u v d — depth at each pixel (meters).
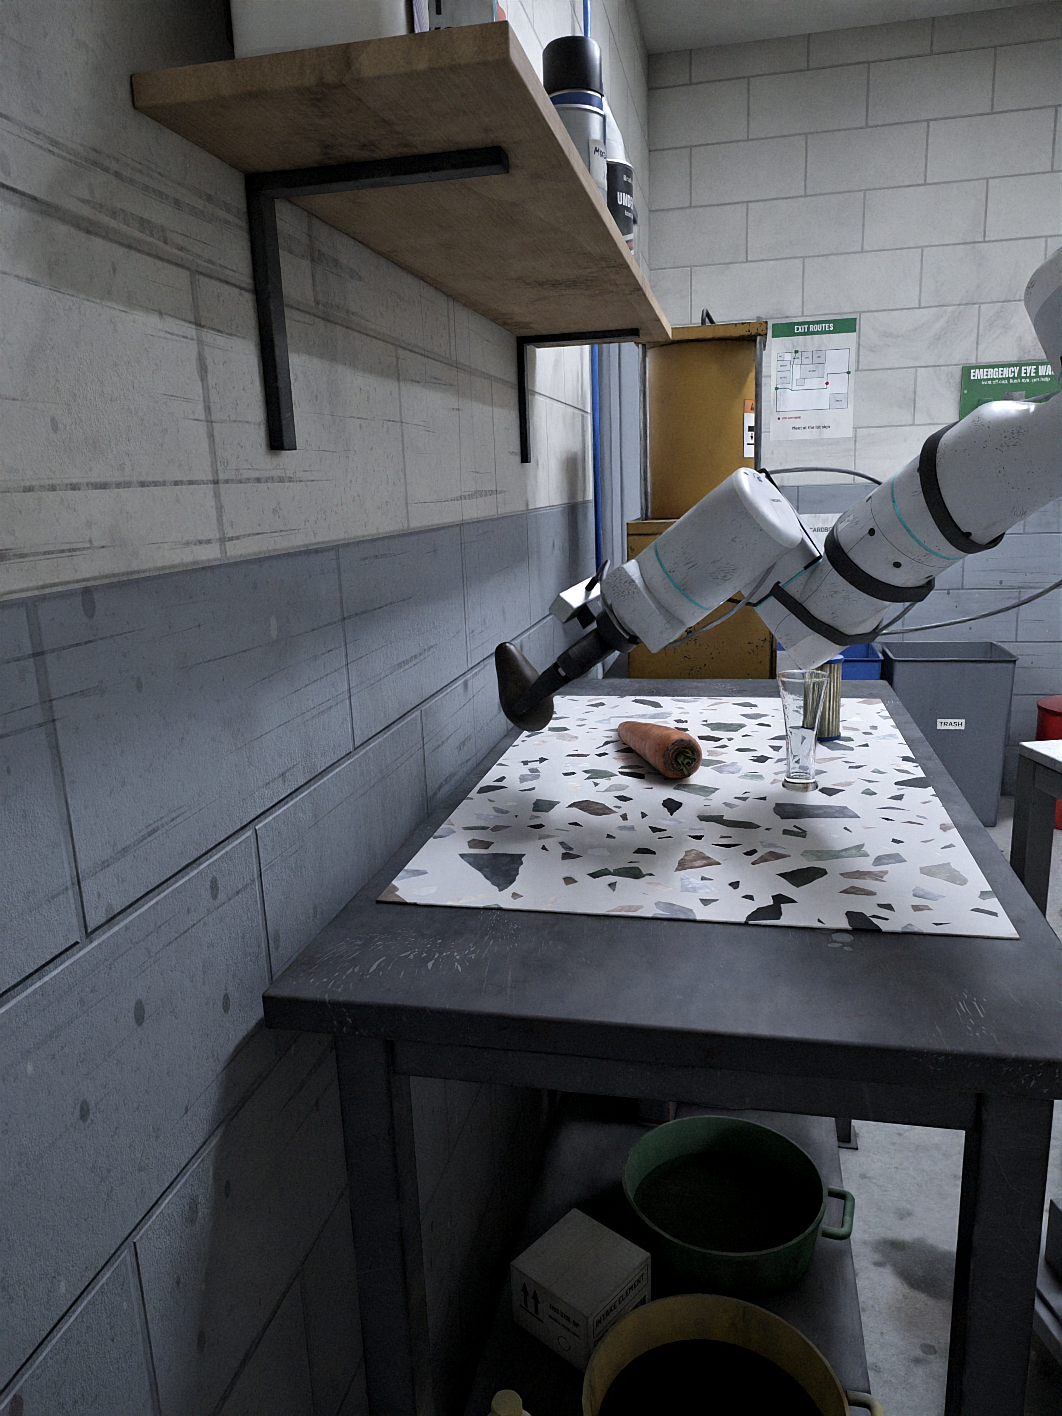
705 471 1.909
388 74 0.564
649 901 0.860
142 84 0.595
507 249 0.994
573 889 0.892
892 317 3.523
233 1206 0.737
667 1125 1.508
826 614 1.014
